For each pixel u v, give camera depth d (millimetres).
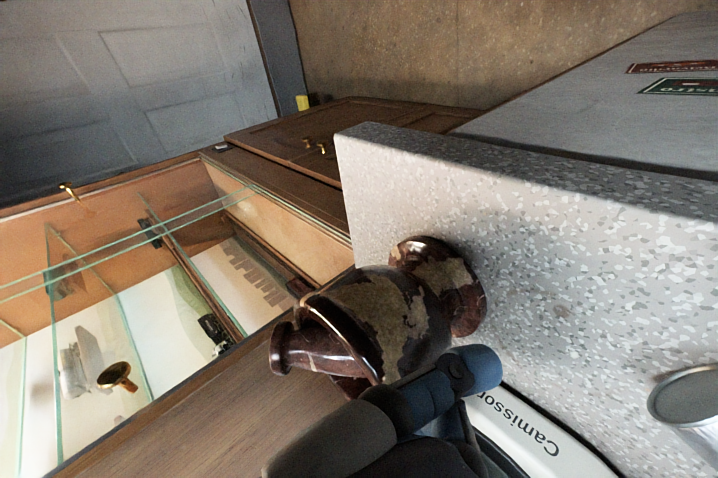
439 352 173
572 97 279
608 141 194
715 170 153
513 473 209
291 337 196
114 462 298
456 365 103
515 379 224
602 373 167
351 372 187
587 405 186
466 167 166
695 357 130
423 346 166
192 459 368
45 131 1414
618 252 131
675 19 568
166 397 334
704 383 124
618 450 186
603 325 152
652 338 139
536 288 171
